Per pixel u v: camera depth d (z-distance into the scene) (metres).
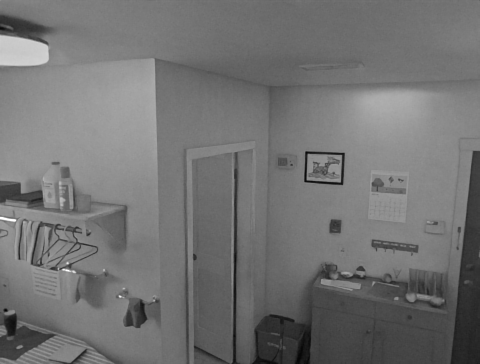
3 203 2.243
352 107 3.334
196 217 3.687
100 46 1.679
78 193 2.348
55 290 2.559
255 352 3.754
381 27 1.313
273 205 3.770
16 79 2.429
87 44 1.636
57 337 2.518
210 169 3.509
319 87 3.425
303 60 2.046
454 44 1.596
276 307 3.917
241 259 3.494
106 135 2.192
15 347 2.396
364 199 3.404
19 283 2.710
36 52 1.304
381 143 3.279
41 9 1.117
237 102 2.969
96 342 2.471
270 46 1.662
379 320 3.088
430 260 3.252
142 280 2.236
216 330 3.717
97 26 1.319
